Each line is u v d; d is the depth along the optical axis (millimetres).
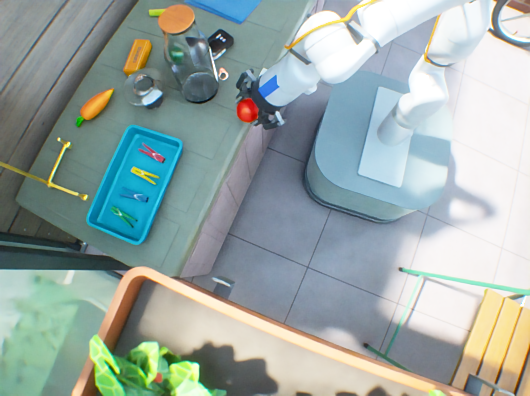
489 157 1351
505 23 1534
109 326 293
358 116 1056
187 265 818
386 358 1022
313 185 1199
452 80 1439
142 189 743
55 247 1065
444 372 1146
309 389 309
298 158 1337
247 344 319
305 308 1204
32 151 812
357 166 1017
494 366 728
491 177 1330
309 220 1280
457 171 1334
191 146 771
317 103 1395
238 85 667
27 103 732
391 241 1264
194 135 777
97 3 806
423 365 1153
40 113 788
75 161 762
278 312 1200
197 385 232
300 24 868
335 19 409
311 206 1293
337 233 1270
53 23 703
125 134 736
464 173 1332
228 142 775
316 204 1295
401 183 996
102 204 728
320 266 1240
